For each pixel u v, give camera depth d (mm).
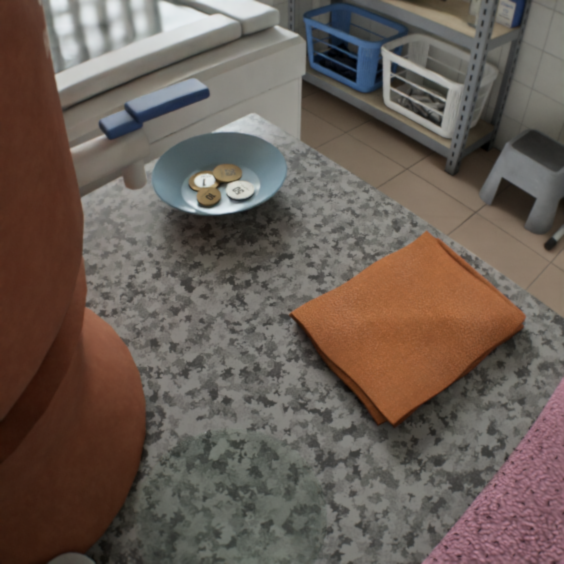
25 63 133
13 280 145
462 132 1725
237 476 286
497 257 1604
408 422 308
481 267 389
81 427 255
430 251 383
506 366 332
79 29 813
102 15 764
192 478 285
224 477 286
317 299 357
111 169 238
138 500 275
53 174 163
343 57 2167
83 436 255
